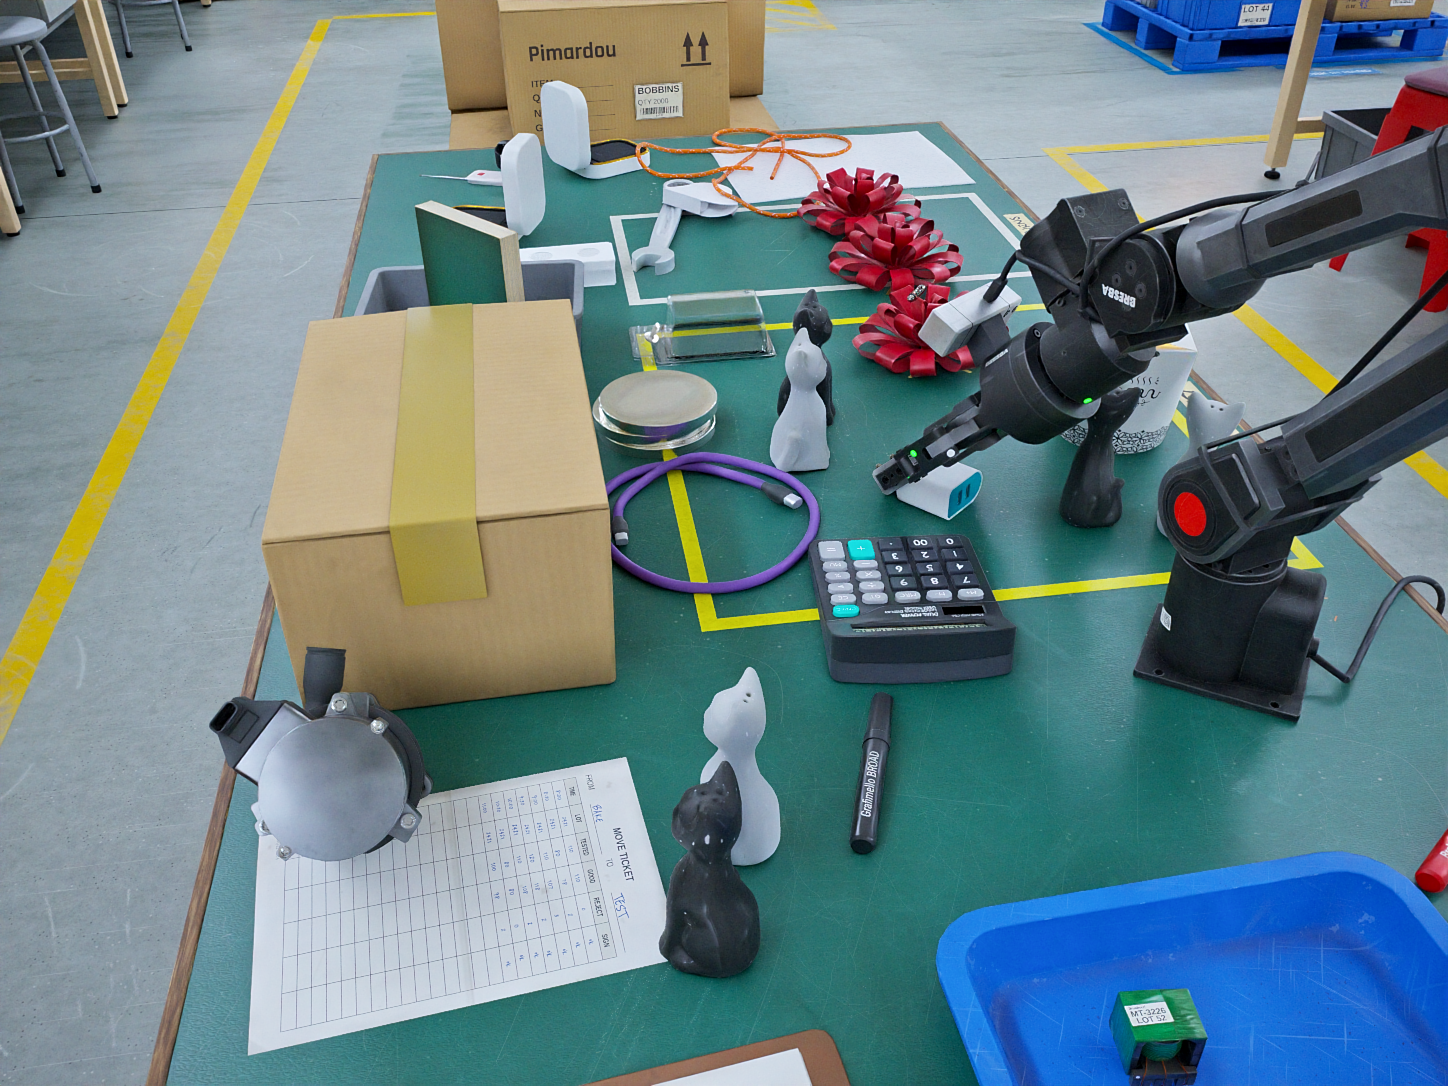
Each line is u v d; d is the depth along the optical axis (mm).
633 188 1576
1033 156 4005
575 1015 606
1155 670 802
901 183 1575
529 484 739
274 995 617
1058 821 705
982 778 732
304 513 721
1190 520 736
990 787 727
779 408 1070
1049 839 694
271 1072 583
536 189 1420
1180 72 4803
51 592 2152
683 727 771
